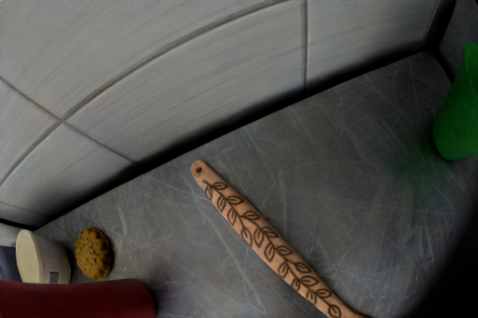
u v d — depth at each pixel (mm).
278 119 225
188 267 204
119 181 286
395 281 158
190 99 203
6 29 66
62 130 165
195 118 231
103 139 201
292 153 213
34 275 173
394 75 209
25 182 195
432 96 192
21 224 260
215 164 226
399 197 178
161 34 134
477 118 94
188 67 169
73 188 254
